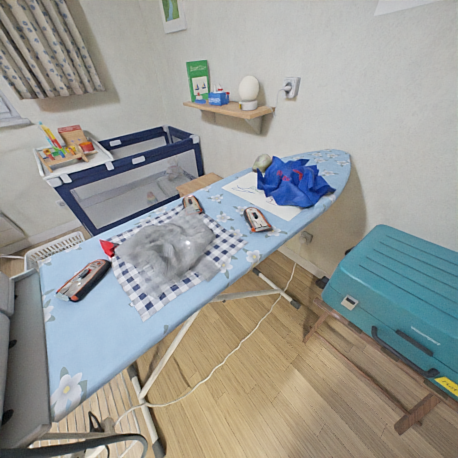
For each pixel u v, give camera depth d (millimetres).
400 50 663
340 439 865
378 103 754
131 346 342
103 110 1742
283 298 1337
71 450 345
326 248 1263
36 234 1893
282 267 1526
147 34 1674
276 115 1092
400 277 630
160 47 1618
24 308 443
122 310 392
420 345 574
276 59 959
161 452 843
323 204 607
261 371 1046
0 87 1371
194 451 862
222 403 964
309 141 1018
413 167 764
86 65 1464
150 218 613
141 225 588
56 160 1249
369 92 759
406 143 747
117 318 380
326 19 763
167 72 1702
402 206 847
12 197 1666
